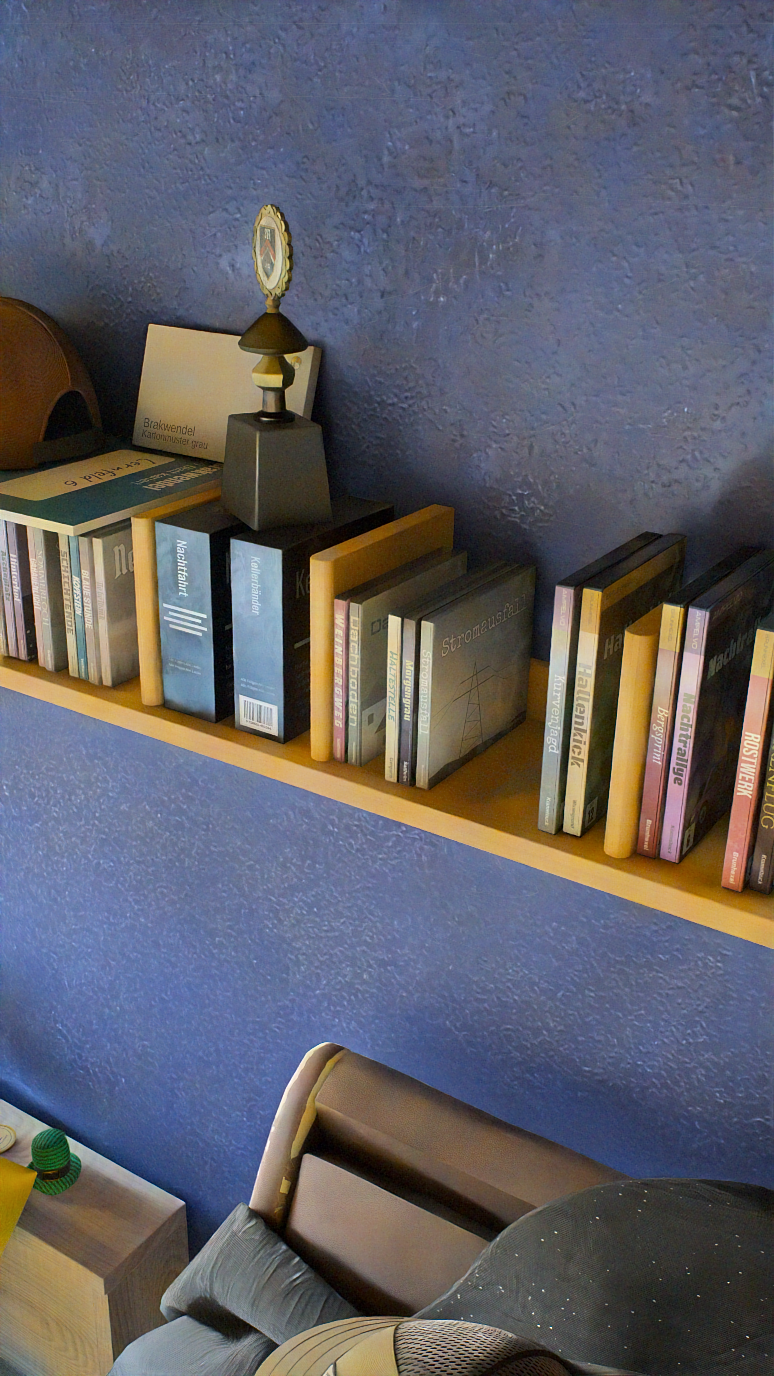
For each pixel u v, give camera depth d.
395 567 0.970
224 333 1.090
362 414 1.041
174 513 1.001
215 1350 1.070
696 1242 0.963
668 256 0.869
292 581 0.941
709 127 0.829
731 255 0.847
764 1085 1.037
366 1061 1.154
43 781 1.417
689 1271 0.948
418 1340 0.997
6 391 1.050
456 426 0.998
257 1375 1.017
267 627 0.952
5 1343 1.567
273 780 1.226
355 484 1.067
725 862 0.806
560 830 0.872
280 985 1.313
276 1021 1.334
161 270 1.105
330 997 1.279
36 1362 1.540
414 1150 1.085
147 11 1.030
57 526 0.941
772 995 1.007
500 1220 1.065
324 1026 1.297
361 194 0.979
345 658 0.921
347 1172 1.098
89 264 1.146
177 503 1.016
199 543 0.959
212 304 1.087
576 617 0.811
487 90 0.900
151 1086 1.488
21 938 1.535
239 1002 1.356
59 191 1.138
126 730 1.316
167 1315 1.188
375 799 0.923
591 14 0.846
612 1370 0.942
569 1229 0.993
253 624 0.958
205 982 1.376
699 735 0.809
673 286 0.874
